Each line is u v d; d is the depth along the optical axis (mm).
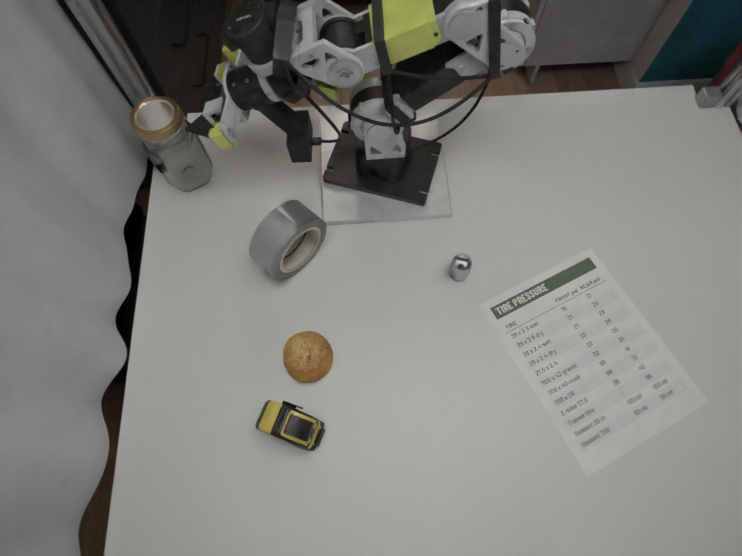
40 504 541
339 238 788
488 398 690
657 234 790
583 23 1717
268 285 757
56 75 601
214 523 629
